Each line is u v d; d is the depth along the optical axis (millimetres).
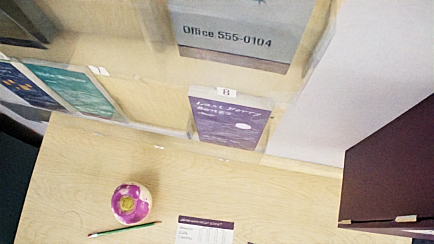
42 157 717
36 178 701
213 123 443
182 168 712
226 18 218
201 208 685
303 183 701
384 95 321
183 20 230
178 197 692
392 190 342
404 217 295
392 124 375
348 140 484
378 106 349
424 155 288
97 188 696
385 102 336
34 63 374
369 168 420
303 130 482
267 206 686
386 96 322
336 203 687
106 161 716
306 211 682
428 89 287
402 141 340
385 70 276
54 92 496
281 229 671
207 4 207
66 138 732
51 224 669
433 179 265
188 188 698
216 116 411
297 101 385
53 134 735
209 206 686
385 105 343
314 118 426
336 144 515
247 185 700
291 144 567
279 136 535
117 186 698
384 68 273
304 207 685
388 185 354
